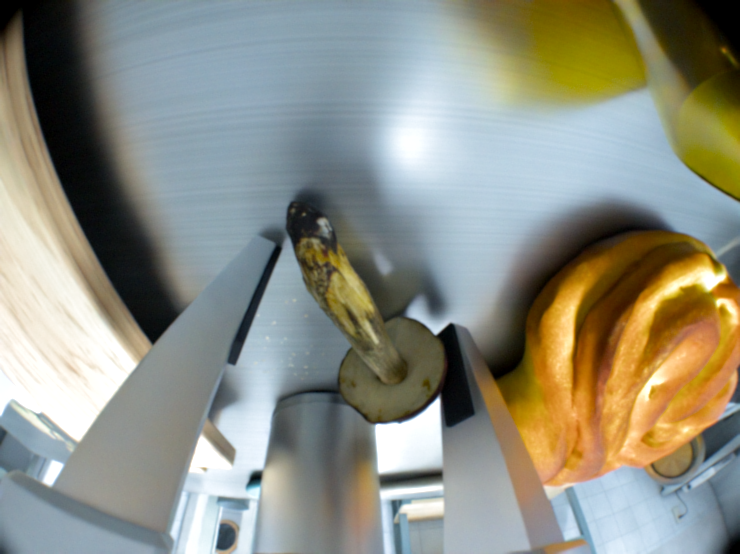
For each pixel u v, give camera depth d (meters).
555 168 0.069
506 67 0.054
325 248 0.069
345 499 0.093
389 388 0.086
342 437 0.110
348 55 0.053
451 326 0.093
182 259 0.082
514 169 0.069
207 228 0.076
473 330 0.106
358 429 0.117
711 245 0.084
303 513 0.086
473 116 0.061
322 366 0.115
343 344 0.108
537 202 0.075
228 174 0.068
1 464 0.827
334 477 0.097
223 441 0.126
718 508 1.011
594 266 0.077
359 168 0.069
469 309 0.099
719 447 1.211
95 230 0.074
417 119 0.062
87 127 0.055
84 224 0.072
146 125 0.058
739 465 0.977
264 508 0.093
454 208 0.076
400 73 0.056
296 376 0.119
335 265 0.070
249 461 0.179
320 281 0.069
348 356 0.098
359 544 0.083
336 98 0.059
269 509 0.091
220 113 0.059
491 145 0.066
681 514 1.107
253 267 0.064
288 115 0.060
